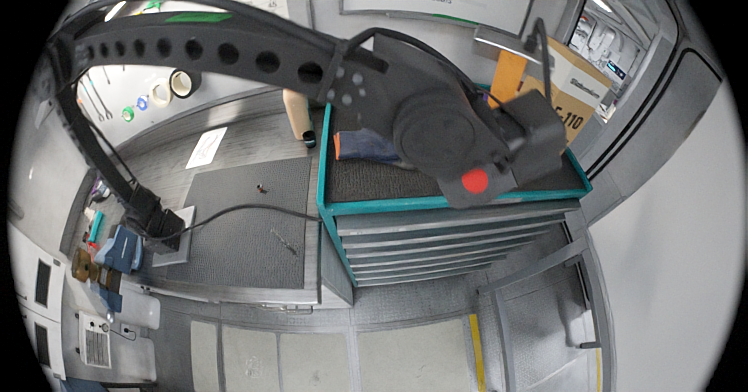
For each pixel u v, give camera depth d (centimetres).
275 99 60.3
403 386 95.4
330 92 11.3
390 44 11.0
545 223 51.8
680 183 12.3
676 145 31.3
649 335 15.8
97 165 12.4
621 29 81.8
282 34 8.5
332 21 42.8
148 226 30.5
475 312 117.2
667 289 14.2
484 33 15.5
